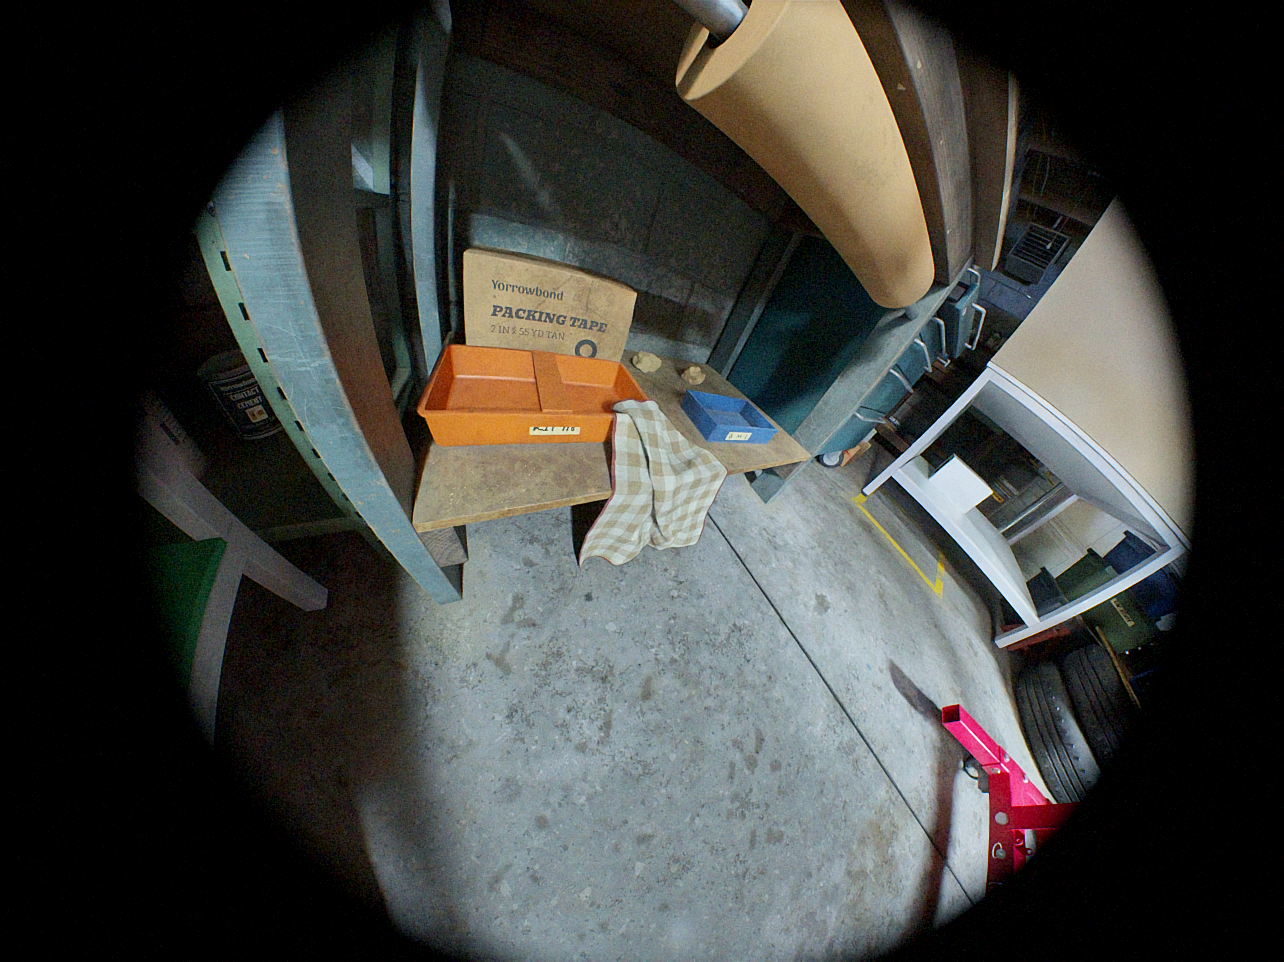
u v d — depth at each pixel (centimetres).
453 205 34.8
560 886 15.8
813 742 36.7
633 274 62.4
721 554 63.2
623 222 51.5
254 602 20.2
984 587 110.4
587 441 38.8
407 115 20.6
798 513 88.9
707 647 45.4
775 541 73.8
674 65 24.0
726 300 81.6
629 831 22.4
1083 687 36.4
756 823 25.8
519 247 46.1
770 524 78.7
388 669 25.4
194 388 20.8
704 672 41.8
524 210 41.2
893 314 47.5
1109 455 42.3
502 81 23.1
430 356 44.9
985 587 111.0
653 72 26.7
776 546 72.4
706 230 60.7
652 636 43.7
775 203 56.4
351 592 29.0
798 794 29.7
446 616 33.6
